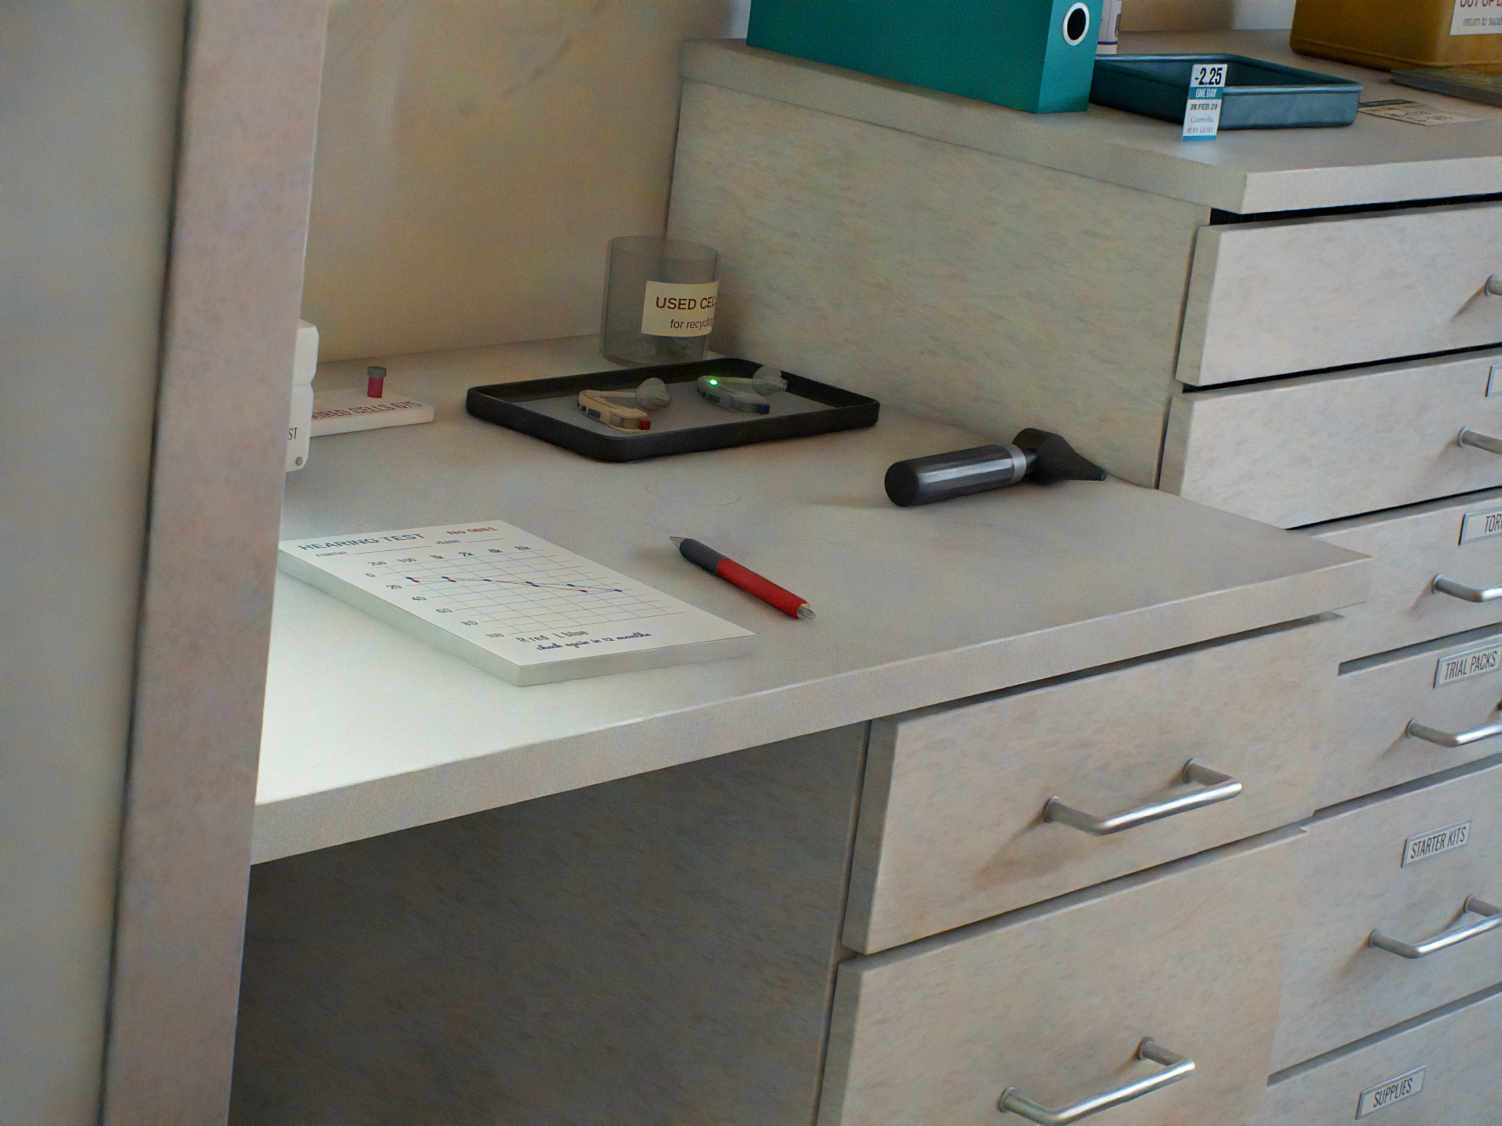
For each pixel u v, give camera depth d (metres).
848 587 1.903
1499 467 2.506
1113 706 1.958
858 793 1.838
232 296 0.720
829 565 1.941
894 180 2.329
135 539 0.722
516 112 2.336
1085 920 1.995
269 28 0.709
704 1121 1.935
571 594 1.789
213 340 0.720
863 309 2.359
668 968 1.940
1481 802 2.621
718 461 2.137
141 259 0.704
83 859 0.734
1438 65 2.732
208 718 0.746
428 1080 2.080
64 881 0.732
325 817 1.509
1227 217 2.610
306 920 2.135
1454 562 2.494
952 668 1.818
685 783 1.915
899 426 2.285
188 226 0.707
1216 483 2.239
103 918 0.743
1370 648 2.438
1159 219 2.195
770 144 2.395
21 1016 0.733
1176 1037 2.104
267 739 1.554
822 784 1.850
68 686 0.719
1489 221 2.404
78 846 0.732
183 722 0.741
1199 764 2.041
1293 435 2.291
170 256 0.708
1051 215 2.248
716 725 1.688
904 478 2.077
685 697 1.684
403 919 2.078
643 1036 1.959
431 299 2.324
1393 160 2.278
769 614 1.836
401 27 2.241
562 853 1.983
